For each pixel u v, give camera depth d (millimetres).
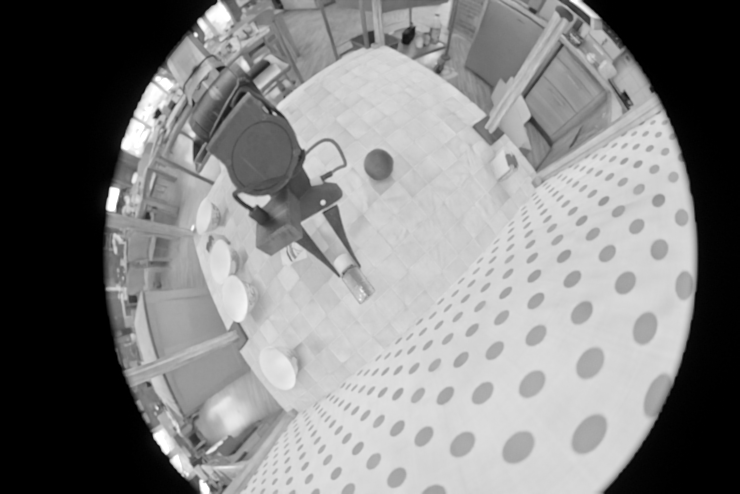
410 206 344
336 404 246
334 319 337
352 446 123
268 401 1057
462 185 346
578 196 153
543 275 134
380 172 307
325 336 335
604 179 110
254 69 549
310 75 1156
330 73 357
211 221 287
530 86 822
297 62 1169
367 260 340
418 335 269
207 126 75
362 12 370
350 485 72
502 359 106
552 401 51
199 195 1116
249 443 516
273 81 574
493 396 85
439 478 54
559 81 582
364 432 136
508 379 87
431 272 340
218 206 344
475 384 106
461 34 1157
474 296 227
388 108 352
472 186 346
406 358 230
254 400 1054
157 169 640
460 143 349
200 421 990
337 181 345
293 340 334
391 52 361
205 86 51
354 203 344
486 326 155
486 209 345
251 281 338
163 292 375
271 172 108
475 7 686
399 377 198
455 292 297
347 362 334
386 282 339
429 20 1205
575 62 334
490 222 344
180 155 1143
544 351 80
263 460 151
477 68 1057
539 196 288
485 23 587
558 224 164
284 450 170
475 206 345
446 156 348
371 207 344
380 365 275
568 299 89
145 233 491
